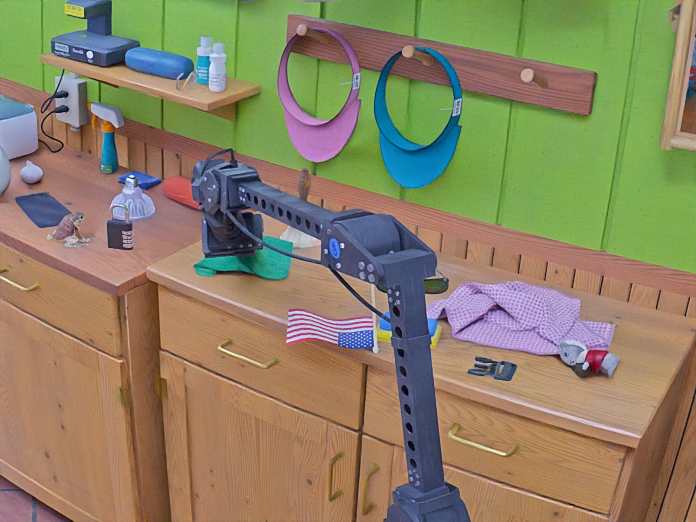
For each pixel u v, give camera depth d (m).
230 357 1.612
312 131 1.862
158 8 2.075
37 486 1.956
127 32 2.133
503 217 1.755
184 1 2.036
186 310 1.642
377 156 1.864
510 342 1.500
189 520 1.772
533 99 1.668
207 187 1.501
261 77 1.968
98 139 2.241
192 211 2.003
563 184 1.687
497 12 1.697
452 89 1.763
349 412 1.504
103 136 2.144
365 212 1.212
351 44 1.827
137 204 1.933
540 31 1.664
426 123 1.800
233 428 1.653
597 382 1.392
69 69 1.996
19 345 1.864
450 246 1.819
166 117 2.117
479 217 1.779
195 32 2.035
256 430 1.625
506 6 1.687
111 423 1.752
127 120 2.181
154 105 2.129
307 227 1.308
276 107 1.962
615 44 1.603
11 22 2.334
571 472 1.323
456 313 1.539
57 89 2.132
